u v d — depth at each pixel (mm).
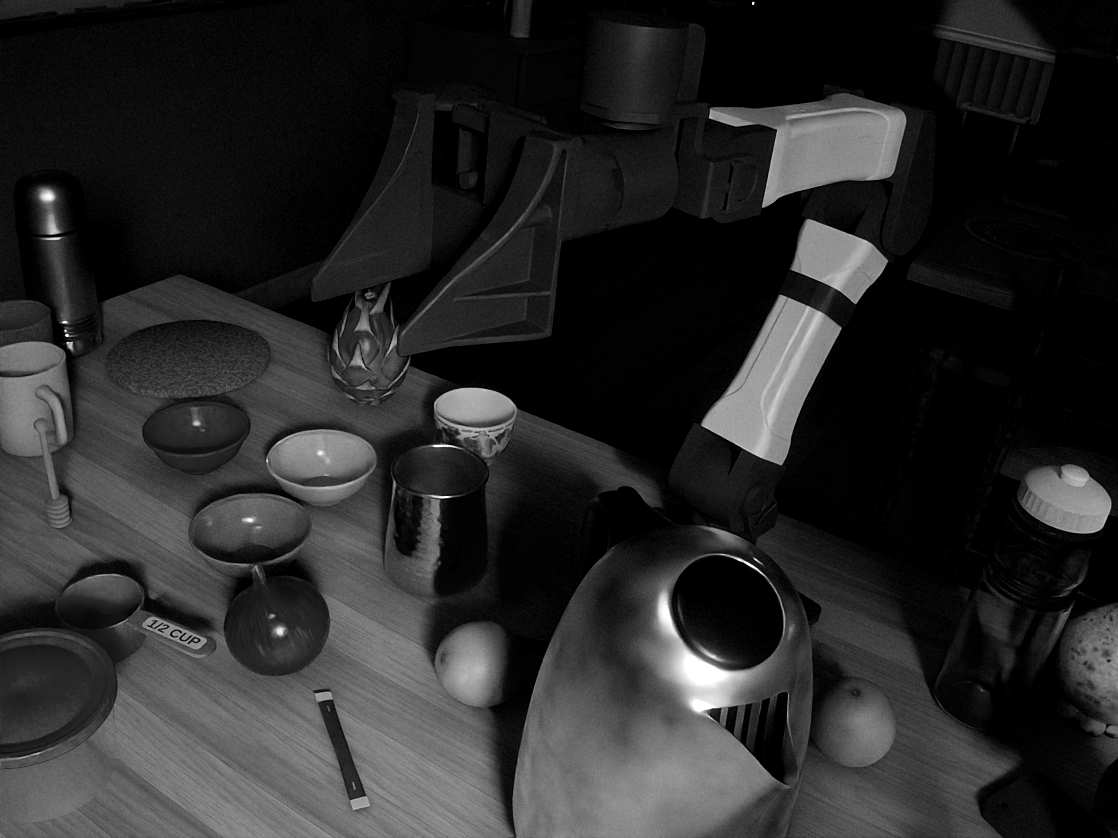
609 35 519
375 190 518
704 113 575
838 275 797
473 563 852
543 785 566
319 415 1092
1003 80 5646
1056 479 696
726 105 5089
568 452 1082
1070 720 801
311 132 3154
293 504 880
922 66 5852
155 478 956
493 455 1020
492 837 652
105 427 1023
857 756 705
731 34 4925
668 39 521
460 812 667
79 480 939
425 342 474
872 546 2487
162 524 897
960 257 2176
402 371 1102
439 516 814
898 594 928
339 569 873
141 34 2479
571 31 3491
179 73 2631
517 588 878
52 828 610
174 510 917
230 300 1321
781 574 549
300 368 1179
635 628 511
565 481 1033
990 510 2692
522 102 3275
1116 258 2110
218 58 2726
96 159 2503
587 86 541
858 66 6049
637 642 508
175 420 996
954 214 5202
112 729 688
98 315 1158
